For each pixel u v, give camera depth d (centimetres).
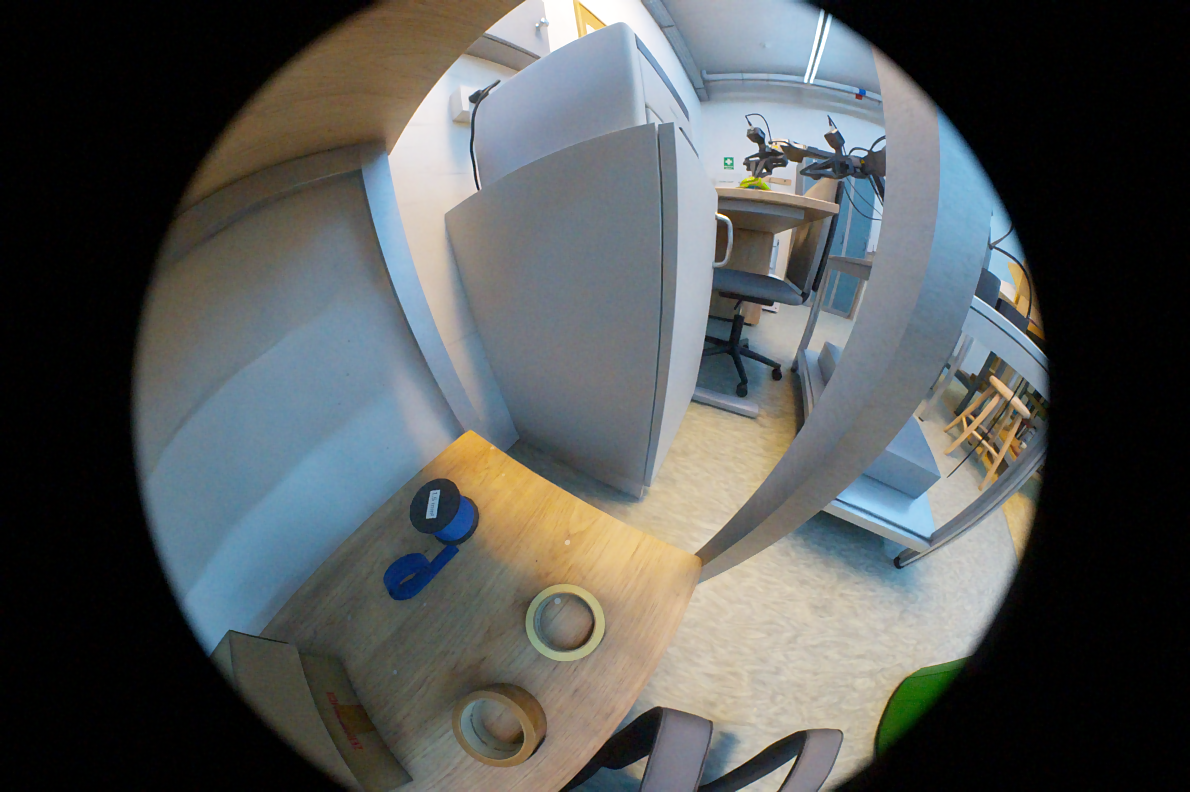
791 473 12.7
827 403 10.1
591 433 51.7
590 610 23.3
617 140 15.5
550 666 17.5
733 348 95.9
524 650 19.0
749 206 39.1
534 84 14.3
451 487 31.9
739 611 31.7
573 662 17.9
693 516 51.7
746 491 54.1
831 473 8.9
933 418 48.4
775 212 36.2
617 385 38.5
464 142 28.9
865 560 27.8
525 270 34.1
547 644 18.8
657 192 17.9
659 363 31.5
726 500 53.4
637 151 15.6
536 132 20.3
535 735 8.6
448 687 13.5
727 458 63.9
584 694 14.5
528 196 25.0
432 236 35.5
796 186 146.3
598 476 62.9
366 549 28.1
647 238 21.8
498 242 33.1
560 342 40.0
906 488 24.7
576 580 26.7
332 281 23.0
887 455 28.0
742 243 115.1
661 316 27.9
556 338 39.9
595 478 64.8
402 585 22.9
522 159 24.3
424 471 43.8
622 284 27.2
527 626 20.2
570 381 44.9
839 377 9.1
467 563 28.6
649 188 18.0
